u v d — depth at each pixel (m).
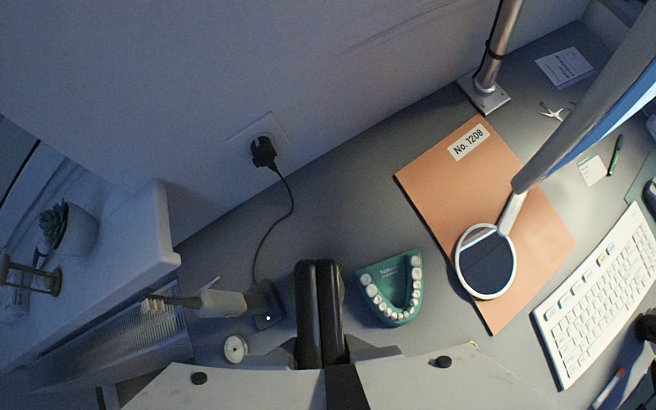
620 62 0.052
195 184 0.394
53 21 0.123
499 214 0.366
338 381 0.068
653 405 0.388
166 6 0.179
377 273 0.381
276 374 0.077
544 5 0.380
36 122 0.169
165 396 0.057
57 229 0.255
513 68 0.463
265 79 0.304
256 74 0.292
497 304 0.319
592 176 0.334
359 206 0.440
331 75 0.347
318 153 0.490
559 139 0.101
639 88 0.060
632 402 0.463
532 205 0.353
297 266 0.115
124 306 0.640
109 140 0.247
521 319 0.303
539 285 0.306
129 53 0.191
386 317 0.340
